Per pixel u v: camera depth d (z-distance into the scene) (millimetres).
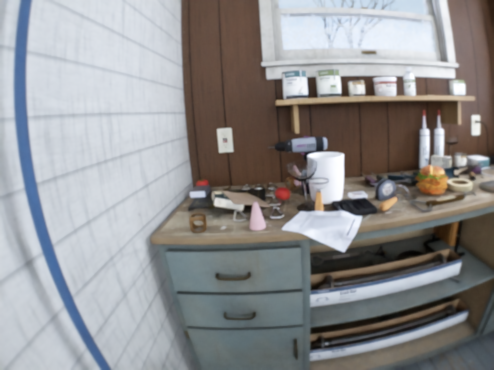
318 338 1045
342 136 1238
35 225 262
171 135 1018
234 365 778
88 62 478
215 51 1173
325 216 791
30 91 310
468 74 1197
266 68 1177
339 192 889
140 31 733
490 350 773
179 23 1126
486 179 926
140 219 697
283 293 728
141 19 733
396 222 701
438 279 889
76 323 289
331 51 1211
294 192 1059
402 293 873
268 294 728
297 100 1015
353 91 1084
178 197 1044
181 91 1166
